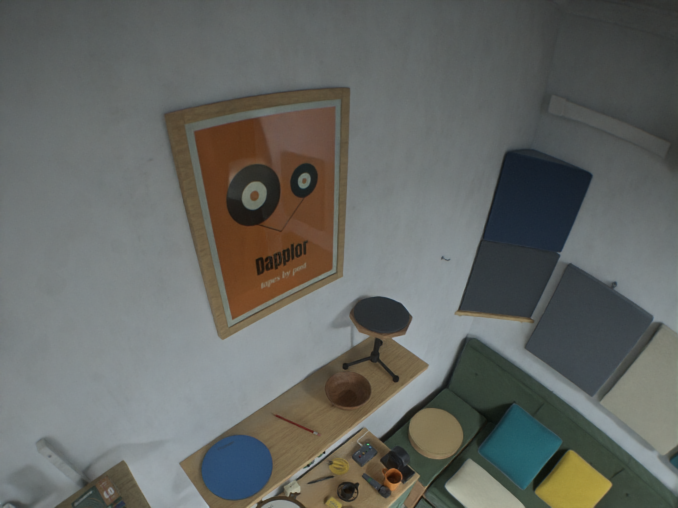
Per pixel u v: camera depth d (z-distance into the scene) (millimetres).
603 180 1076
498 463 2044
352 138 688
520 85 901
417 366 1234
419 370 1222
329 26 458
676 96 631
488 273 1603
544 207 1272
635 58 654
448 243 1296
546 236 1383
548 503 1884
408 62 610
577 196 1190
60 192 406
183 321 731
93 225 476
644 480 1489
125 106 383
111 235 508
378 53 555
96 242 497
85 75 315
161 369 770
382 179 837
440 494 1991
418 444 2126
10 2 186
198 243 611
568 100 963
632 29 588
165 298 663
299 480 1725
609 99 839
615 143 937
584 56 792
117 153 426
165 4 301
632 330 1288
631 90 748
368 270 1063
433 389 2486
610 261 1257
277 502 1243
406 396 2132
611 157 987
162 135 451
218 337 831
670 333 1128
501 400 2136
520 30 699
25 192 369
